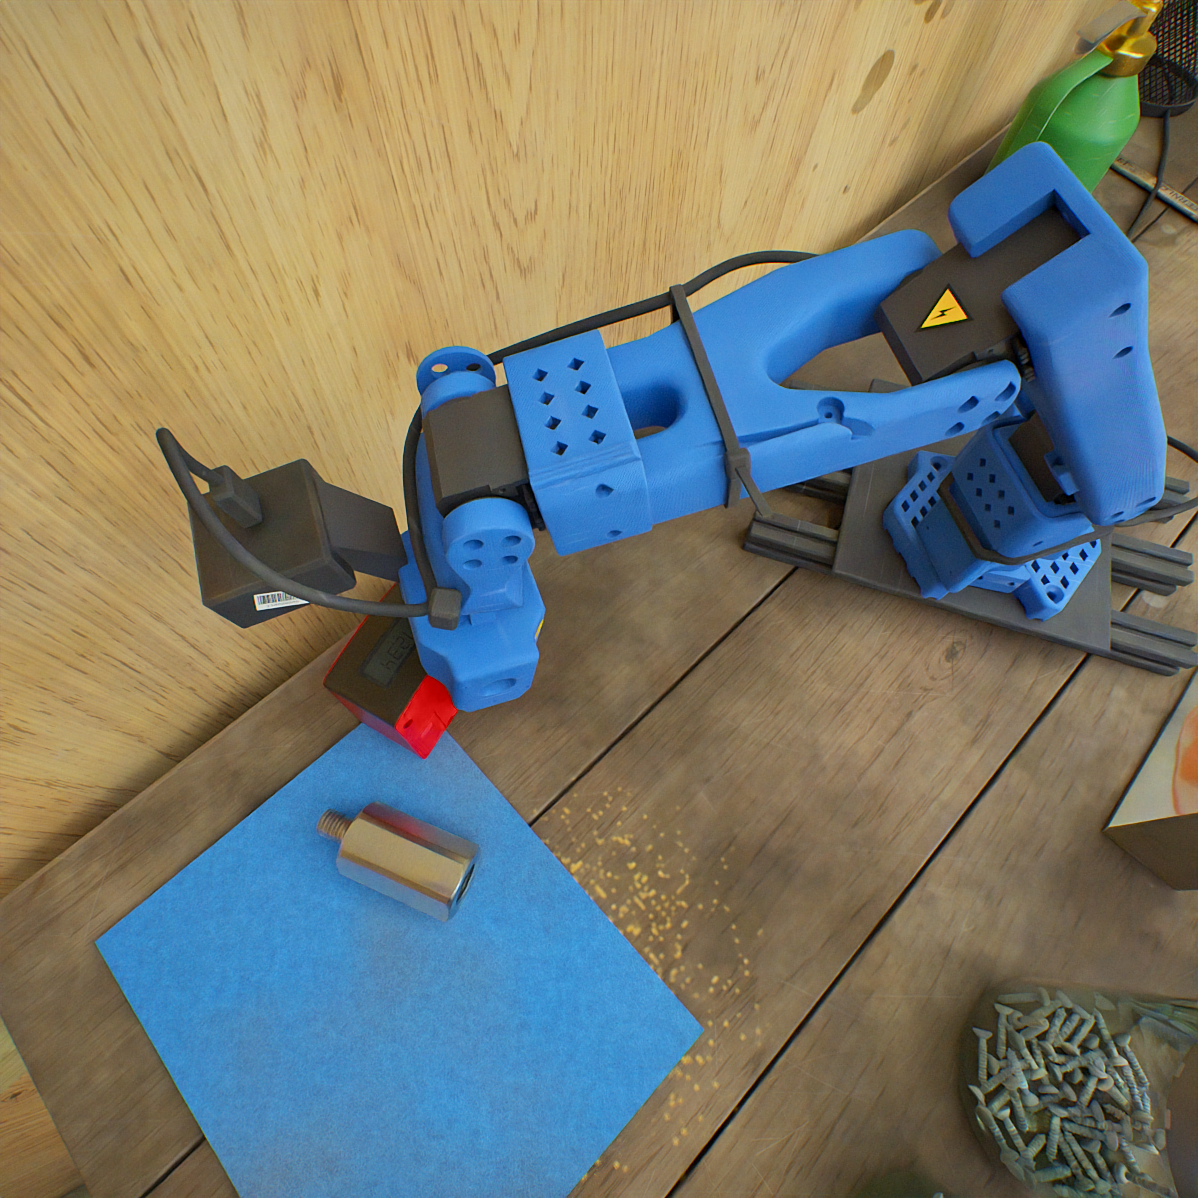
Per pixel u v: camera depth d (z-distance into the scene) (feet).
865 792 1.121
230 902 1.030
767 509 0.500
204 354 0.751
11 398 0.645
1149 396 0.597
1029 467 0.873
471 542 0.570
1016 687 1.200
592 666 1.211
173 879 1.043
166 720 1.140
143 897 1.045
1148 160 1.840
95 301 0.639
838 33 1.174
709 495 0.591
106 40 0.524
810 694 1.191
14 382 0.637
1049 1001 0.960
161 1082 0.946
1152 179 1.773
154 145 0.590
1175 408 1.473
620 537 0.614
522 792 1.117
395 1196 0.883
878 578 1.190
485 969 0.994
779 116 1.215
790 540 1.244
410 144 0.756
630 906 1.045
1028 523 0.864
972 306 0.554
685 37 0.934
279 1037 0.957
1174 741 1.150
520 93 0.811
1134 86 1.470
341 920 1.021
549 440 0.551
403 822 1.002
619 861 1.072
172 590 0.953
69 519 0.770
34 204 0.560
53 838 1.140
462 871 0.953
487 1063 0.946
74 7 0.499
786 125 1.250
